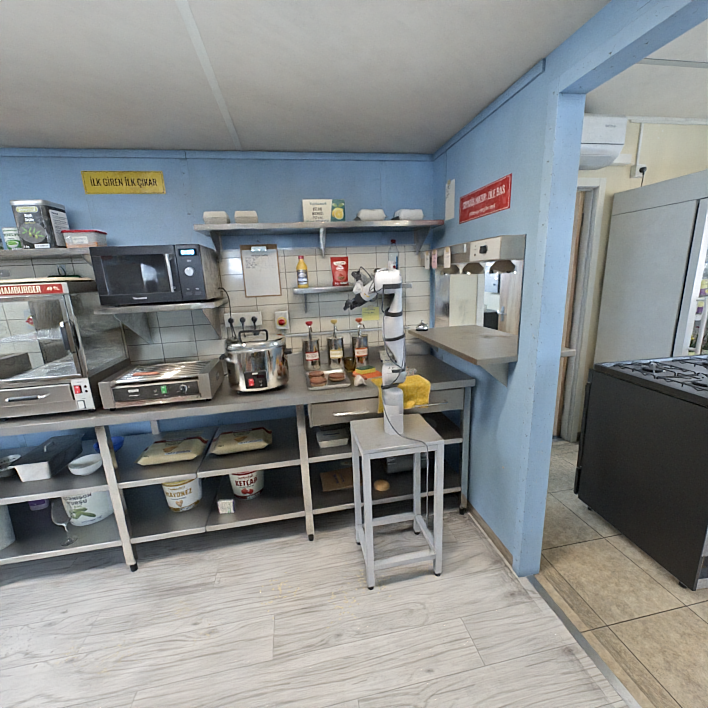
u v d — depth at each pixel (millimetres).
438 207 2160
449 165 1975
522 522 1565
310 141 1877
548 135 1227
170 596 1616
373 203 2165
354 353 2181
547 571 1658
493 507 1811
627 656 1285
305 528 2014
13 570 1808
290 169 2037
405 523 2018
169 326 2101
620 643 1330
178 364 1881
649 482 1631
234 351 1707
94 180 1872
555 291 1332
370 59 1184
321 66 1211
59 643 1425
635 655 1287
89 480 1687
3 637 1461
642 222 2237
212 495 2042
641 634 1358
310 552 1837
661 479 1572
